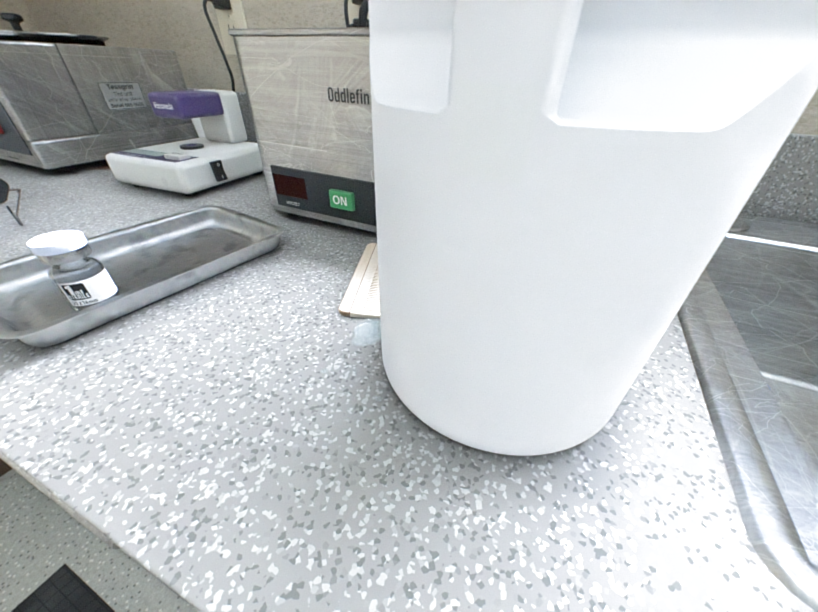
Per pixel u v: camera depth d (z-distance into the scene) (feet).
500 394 0.419
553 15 0.212
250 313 0.810
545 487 0.490
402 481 0.491
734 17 0.246
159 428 0.550
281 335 0.748
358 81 0.897
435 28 0.345
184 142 1.735
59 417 0.561
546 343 0.360
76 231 0.738
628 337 0.366
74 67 1.621
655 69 0.265
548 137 0.249
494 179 0.281
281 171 1.170
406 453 0.527
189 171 1.417
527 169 0.266
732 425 0.572
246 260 1.000
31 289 0.838
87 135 1.735
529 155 0.260
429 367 0.455
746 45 0.246
